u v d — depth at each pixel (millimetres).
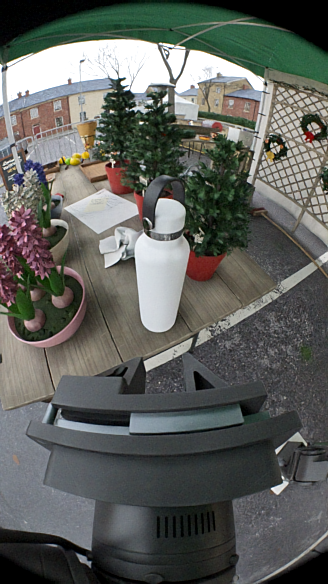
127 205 661
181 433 54
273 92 924
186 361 111
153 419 58
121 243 510
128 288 439
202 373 101
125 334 375
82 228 576
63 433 51
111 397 65
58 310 316
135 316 399
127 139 519
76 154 1148
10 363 317
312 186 1396
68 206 674
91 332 373
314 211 1625
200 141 1156
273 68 601
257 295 442
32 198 341
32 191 325
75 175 923
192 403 60
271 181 1886
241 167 1540
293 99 800
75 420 69
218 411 58
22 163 2191
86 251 510
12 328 283
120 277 457
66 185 828
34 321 281
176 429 54
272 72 675
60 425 61
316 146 1092
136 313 403
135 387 90
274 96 961
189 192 298
